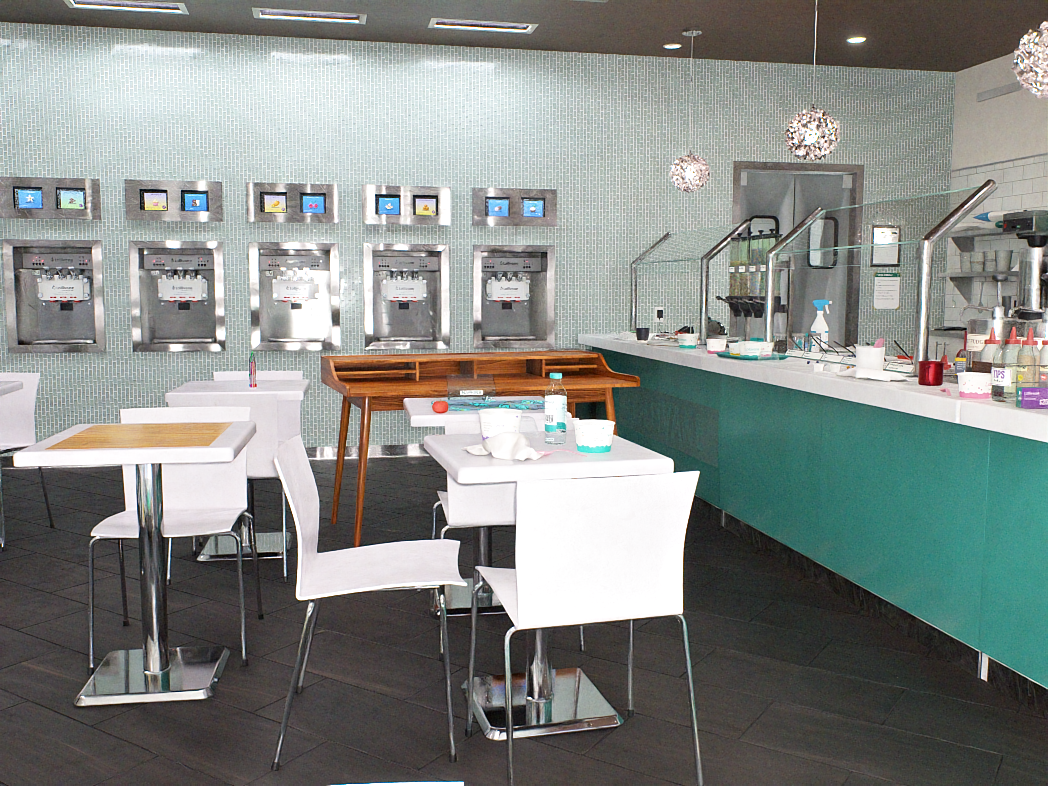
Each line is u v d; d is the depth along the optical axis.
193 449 2.697
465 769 2.453
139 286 6.527
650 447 5.966
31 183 6.309
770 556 4.416
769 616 3.605
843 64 7.327
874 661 3.171
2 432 4.816
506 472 2.435
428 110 6.802
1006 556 2.869
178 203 6.502
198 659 3.102
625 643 3.328
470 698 2.616
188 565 4.253
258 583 3.517
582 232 7.115
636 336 5.920
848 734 2.651
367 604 3.734
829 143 4.773
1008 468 2.853
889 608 3.505
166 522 3.150
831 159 7.449
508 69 6.885
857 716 2.762
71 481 6.096
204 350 6.649
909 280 7.688
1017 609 2.828
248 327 6.707
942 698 2.886
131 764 2.475
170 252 6.813
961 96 7.529
